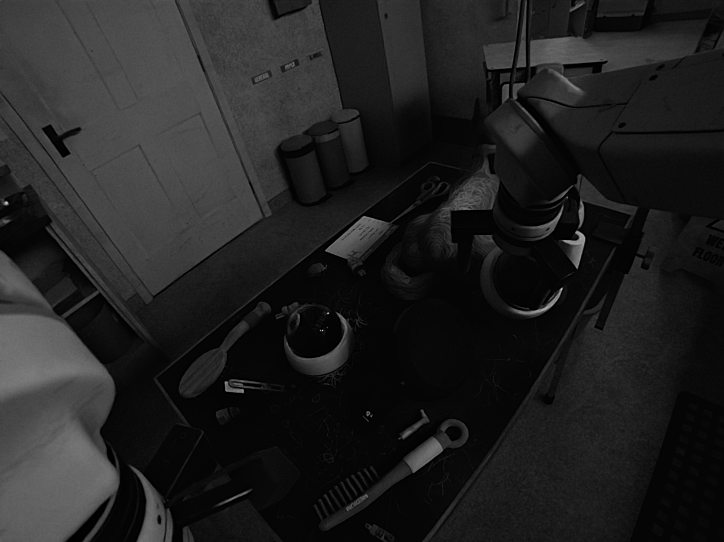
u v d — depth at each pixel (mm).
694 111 160
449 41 2235
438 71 2437
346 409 565
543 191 266
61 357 89
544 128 245
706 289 1433
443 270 650
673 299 1437
